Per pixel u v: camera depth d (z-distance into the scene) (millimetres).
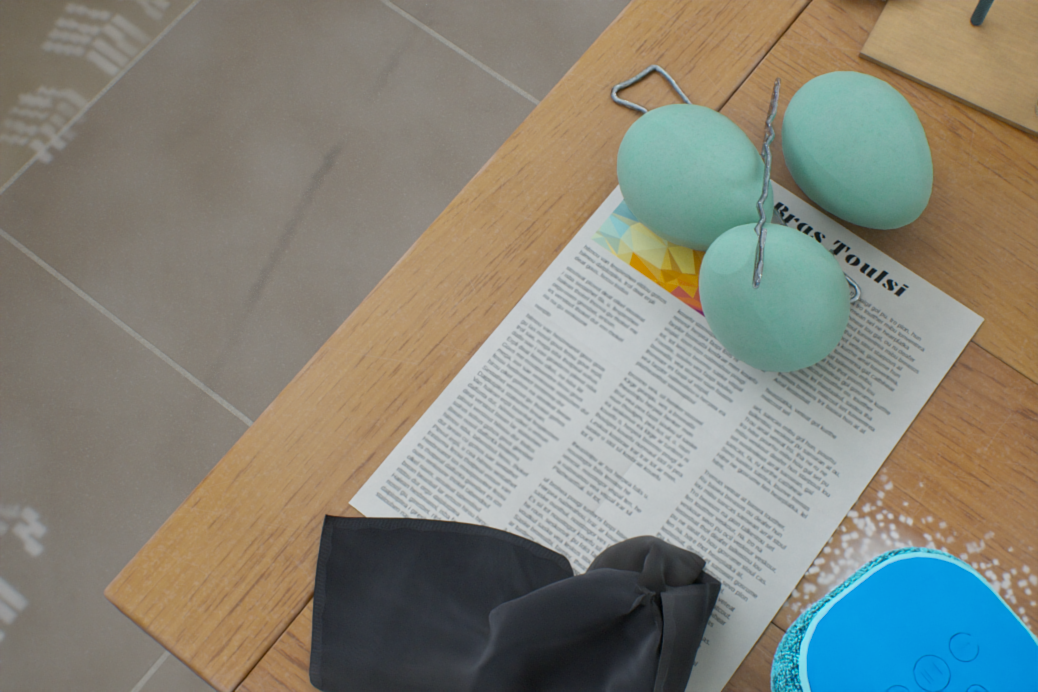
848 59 718
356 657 596
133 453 1432
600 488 632
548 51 1614
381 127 1575
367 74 1599
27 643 1361
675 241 651
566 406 646
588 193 688
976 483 637
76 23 1618
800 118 652
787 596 616
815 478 636
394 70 1602
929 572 559
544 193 687
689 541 624
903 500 634
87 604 1376
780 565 621
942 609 552
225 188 1544
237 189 1543
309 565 618
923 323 664
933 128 704
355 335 658
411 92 1592
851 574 620
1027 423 648
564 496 631
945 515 631
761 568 620
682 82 711
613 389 650
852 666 544
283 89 1590
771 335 605
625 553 605
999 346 662
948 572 559
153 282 1501
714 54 718
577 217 683
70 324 1482
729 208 627
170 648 605
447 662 588
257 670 602
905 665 543
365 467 635
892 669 542
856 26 725
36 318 1484
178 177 1548
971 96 707
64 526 1403
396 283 668
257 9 1629
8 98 1581
